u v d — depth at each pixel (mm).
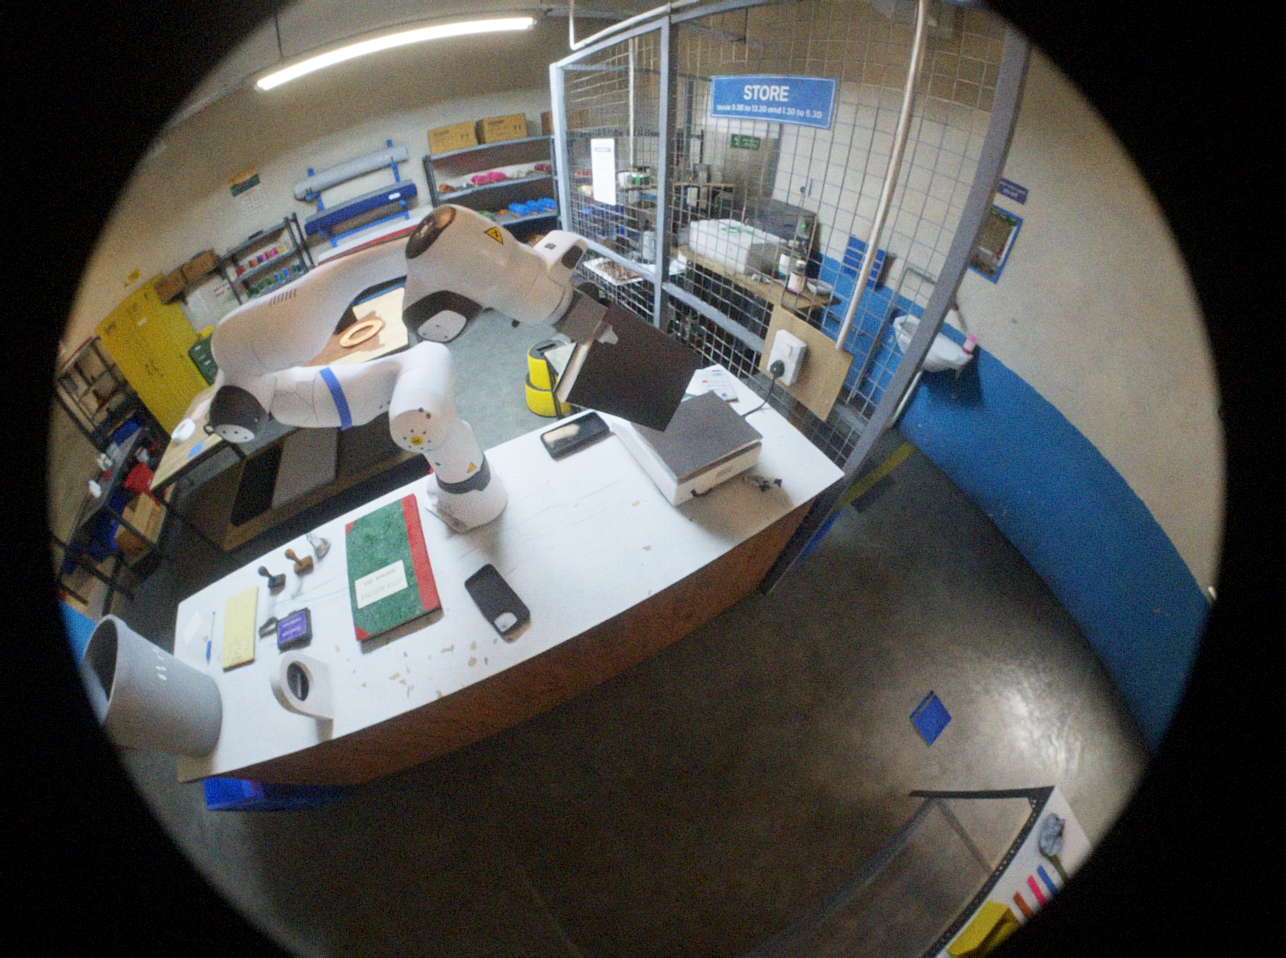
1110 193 491
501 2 1382
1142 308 598
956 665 1319
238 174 1439
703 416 878
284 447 1954
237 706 461
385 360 542
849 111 1448
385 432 1986
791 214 2009
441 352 609
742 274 1069
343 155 1987
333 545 758
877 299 2079
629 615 837
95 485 904
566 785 1126
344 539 771
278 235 2096
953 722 1146
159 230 1150
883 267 1882
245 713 457
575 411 1757
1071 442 1207
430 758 1058
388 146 2149
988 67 609
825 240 2198
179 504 1866
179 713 312
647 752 1218
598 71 2495
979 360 1608
